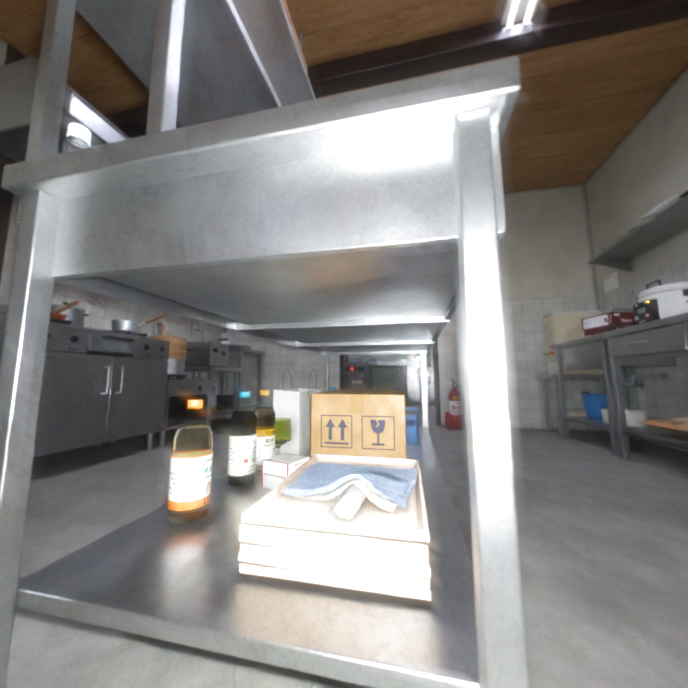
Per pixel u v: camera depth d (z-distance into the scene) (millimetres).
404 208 377
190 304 741
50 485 1457
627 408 2671
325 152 407
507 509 288
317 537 455
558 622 639
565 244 3251
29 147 502
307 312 831
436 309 794
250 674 526
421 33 1854
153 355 2194
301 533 461
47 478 1559
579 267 3195
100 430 1808
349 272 518
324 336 1303
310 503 560
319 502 565
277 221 415
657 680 516
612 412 2044
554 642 590
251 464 891
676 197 1902
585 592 728
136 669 535
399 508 539
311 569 453
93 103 2326
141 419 2083
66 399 1635
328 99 366
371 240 382
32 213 483
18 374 453
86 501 1267
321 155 412
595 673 528
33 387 470
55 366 1589
